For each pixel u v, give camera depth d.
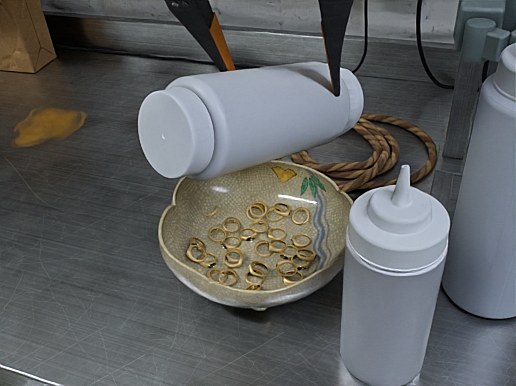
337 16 0.361
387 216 0.343
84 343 0.487
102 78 0.912
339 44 0.387
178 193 0.566
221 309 0.508
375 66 0.843
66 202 0.651
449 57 0.794
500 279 0.442
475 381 0.434
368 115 0.748
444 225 0.350
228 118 0.361
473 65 0.586
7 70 0.957
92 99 0.855
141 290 0.533
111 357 0.473
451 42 0.810
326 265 0.518
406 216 0.342
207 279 0.466
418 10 0.727
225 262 0.533
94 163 0.713
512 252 0.421
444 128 0.720
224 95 0.366
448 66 0.803
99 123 0.794
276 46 0.880
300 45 0.865
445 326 0.478
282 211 0.589
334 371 0.449
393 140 0.695
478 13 0.463
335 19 0.364
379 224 0.348
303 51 0.869
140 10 0.953
